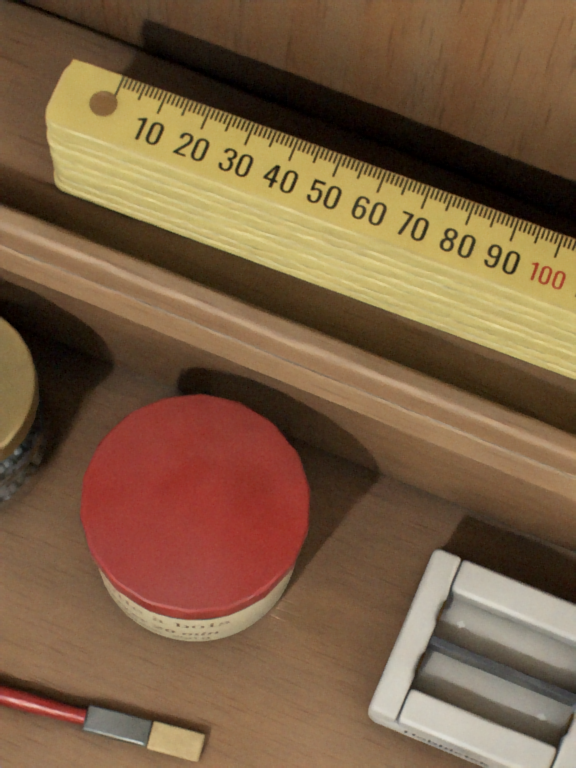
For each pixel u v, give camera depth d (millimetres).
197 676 672
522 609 663
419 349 443
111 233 446
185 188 423
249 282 445
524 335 431
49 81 456
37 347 701
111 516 625
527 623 664
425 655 667
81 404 696
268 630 678
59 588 677
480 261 413
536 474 443
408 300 437
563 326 419
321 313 444
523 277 413
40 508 684
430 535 691
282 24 425
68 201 448
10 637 671
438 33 404
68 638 672
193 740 660
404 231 414
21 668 668
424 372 441
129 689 669
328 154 418
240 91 458
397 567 687
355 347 430
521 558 691
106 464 630
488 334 438
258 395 668
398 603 683
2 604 674
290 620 679
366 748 668
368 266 427
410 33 408
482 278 412
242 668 673
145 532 624
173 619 634
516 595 664
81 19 459
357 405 448
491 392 441
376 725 671
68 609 675
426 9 397
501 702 664
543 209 455
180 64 460
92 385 698
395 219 415
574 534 672
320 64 435
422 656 655
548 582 689
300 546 628
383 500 694
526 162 440
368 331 443
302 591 682
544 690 658
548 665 668
